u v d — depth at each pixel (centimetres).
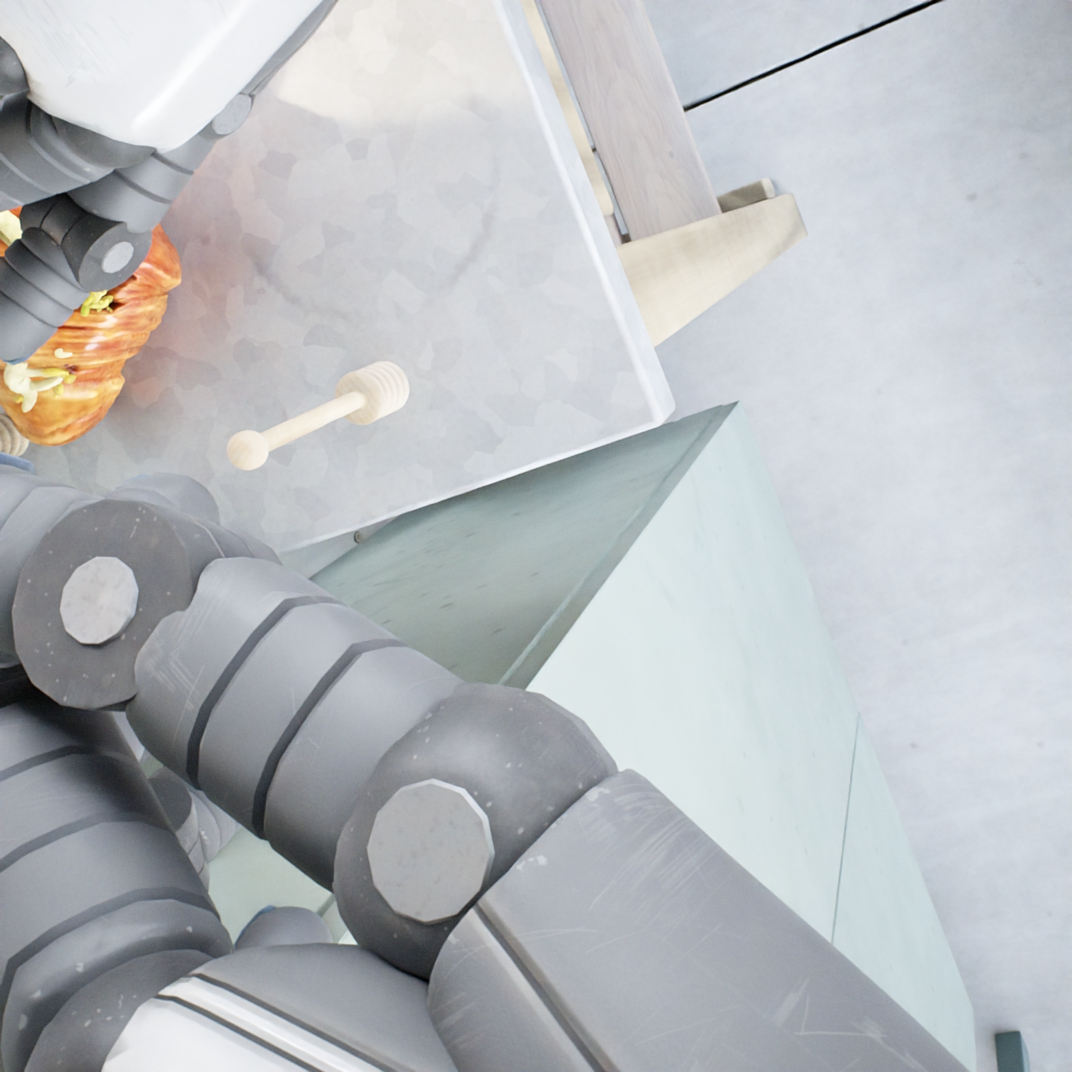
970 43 119.3
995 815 133.5
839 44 124.7
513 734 11.9
